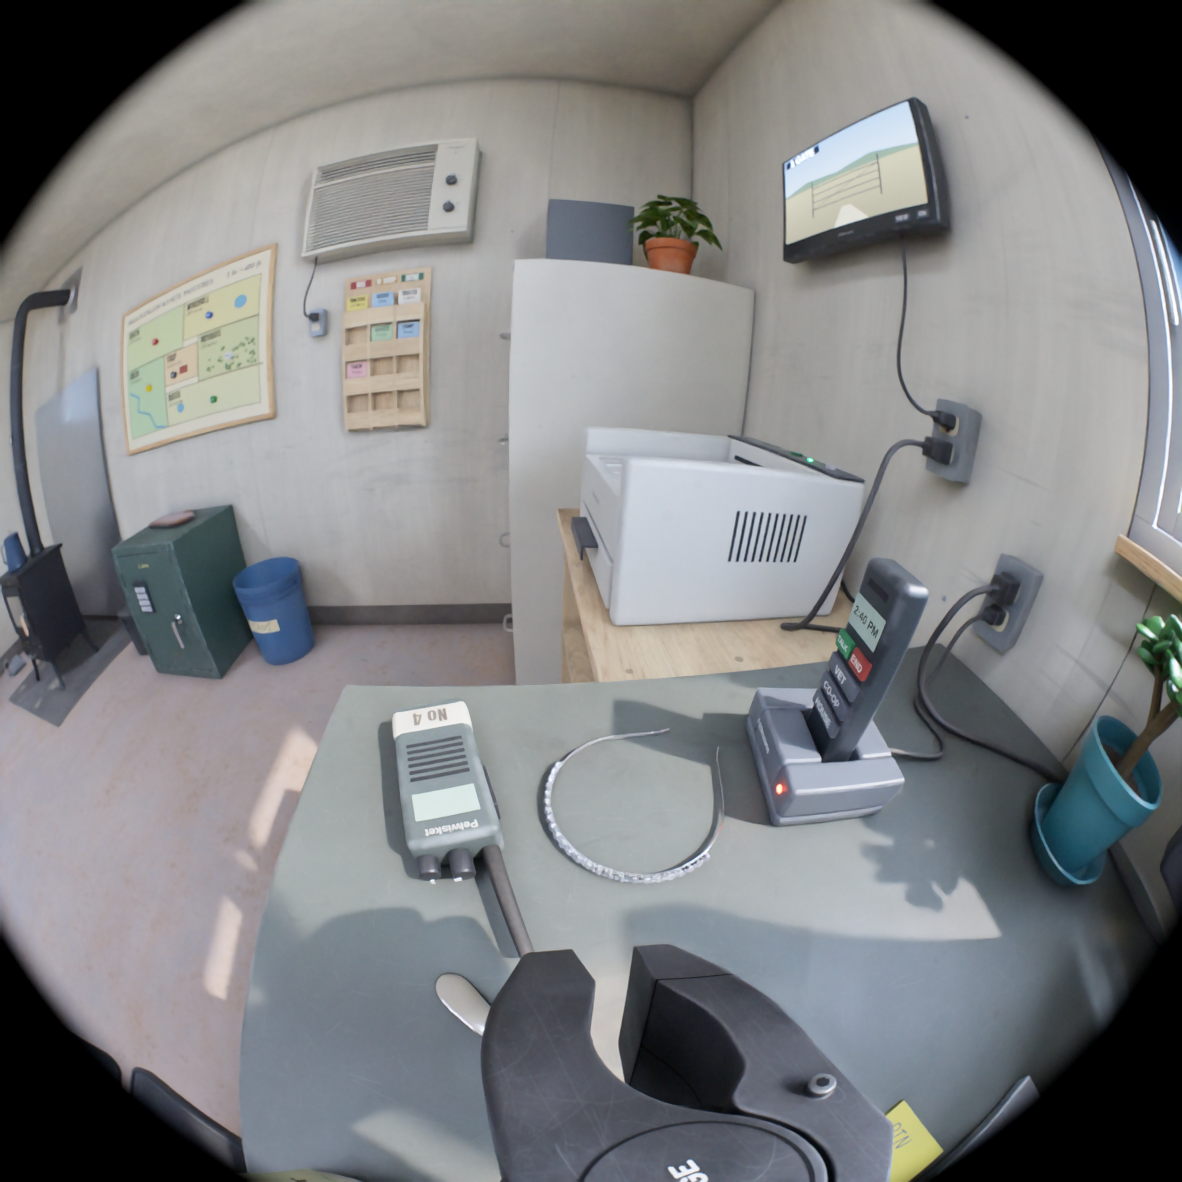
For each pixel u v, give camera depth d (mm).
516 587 1174
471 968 157
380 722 318
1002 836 188
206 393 1119
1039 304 201
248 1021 81
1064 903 99
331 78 436
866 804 232
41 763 495
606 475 602
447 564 1675
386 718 323
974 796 234
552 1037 55
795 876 209
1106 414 160
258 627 1320
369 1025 112
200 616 1169
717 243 859
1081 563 232
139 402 1014
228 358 1069
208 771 895
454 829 208
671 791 279
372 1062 91
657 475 466
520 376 913
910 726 324
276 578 1515
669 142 953
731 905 197
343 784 256
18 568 612
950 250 302
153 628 1116
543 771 292
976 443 372
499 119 839
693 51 509
